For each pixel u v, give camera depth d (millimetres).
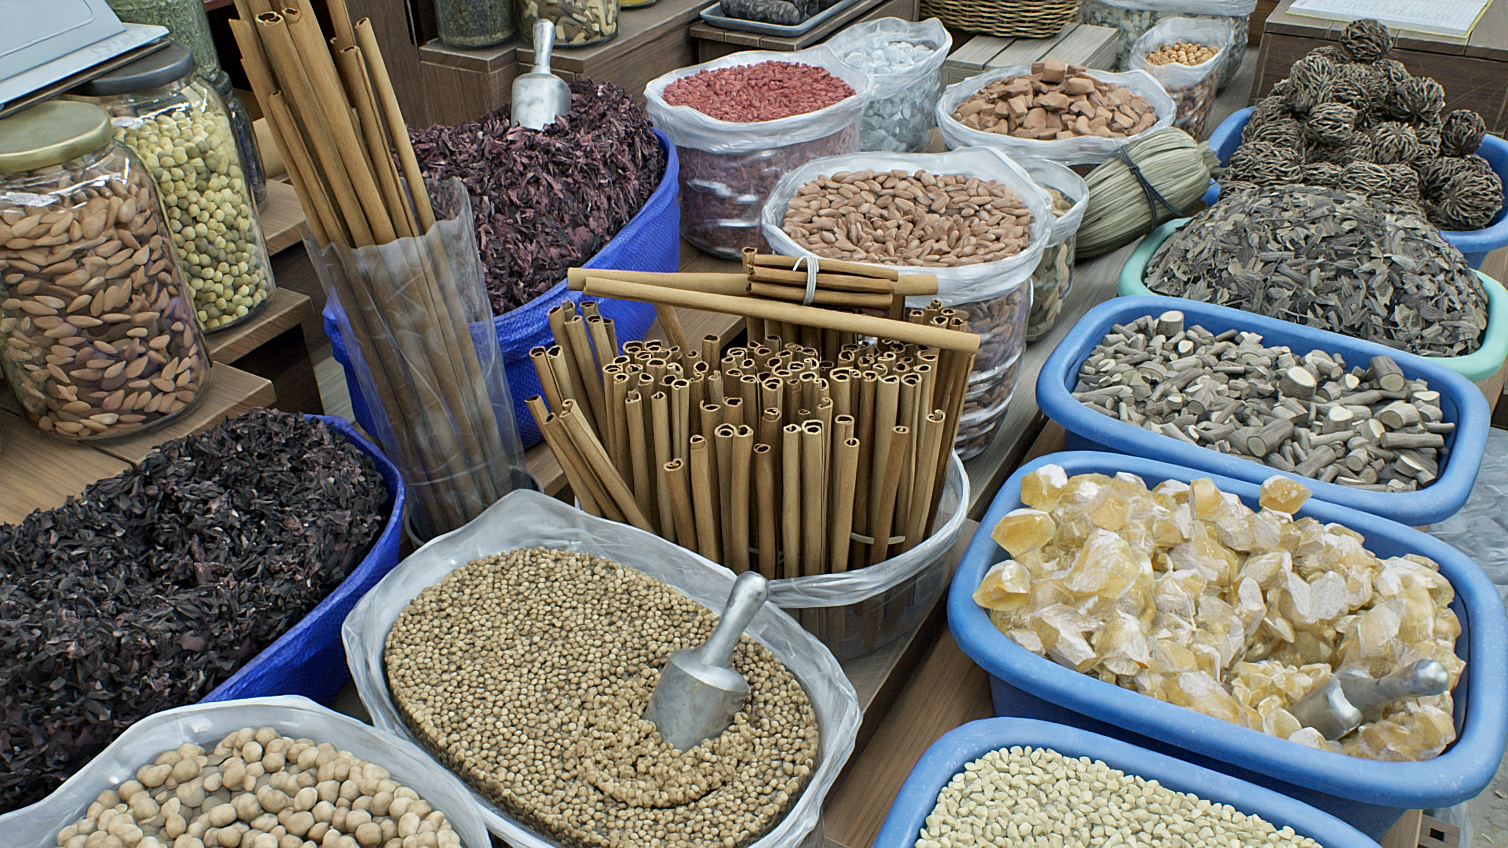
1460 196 1597
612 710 845
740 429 944
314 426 939
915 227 1329
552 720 829
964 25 2225
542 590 940
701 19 1958
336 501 904
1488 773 862
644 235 1329
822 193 1359
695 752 809
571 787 786
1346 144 1695
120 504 859
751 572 845
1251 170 1681
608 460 964
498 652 881
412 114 1851
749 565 1020
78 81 1014
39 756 729
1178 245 1532
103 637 745
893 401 985
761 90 1628
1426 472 1169
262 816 702
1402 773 856
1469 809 1961
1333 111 1668
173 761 730
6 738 720
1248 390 1271
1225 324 1400
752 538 1057
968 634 981
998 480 1375
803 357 1011
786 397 990
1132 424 1240
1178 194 1564
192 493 890
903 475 1035
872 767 1068
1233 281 1461
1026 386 1496
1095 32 2219
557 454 1016
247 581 831
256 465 918
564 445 961
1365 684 909
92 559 817
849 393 987
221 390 1089
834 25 1932
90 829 690
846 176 1391
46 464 1000
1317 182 1658
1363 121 1769
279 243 1363
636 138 1347
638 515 998
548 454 1258
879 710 1091
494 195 1151
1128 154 1586
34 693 725
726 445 965
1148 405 1253
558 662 875
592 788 793
